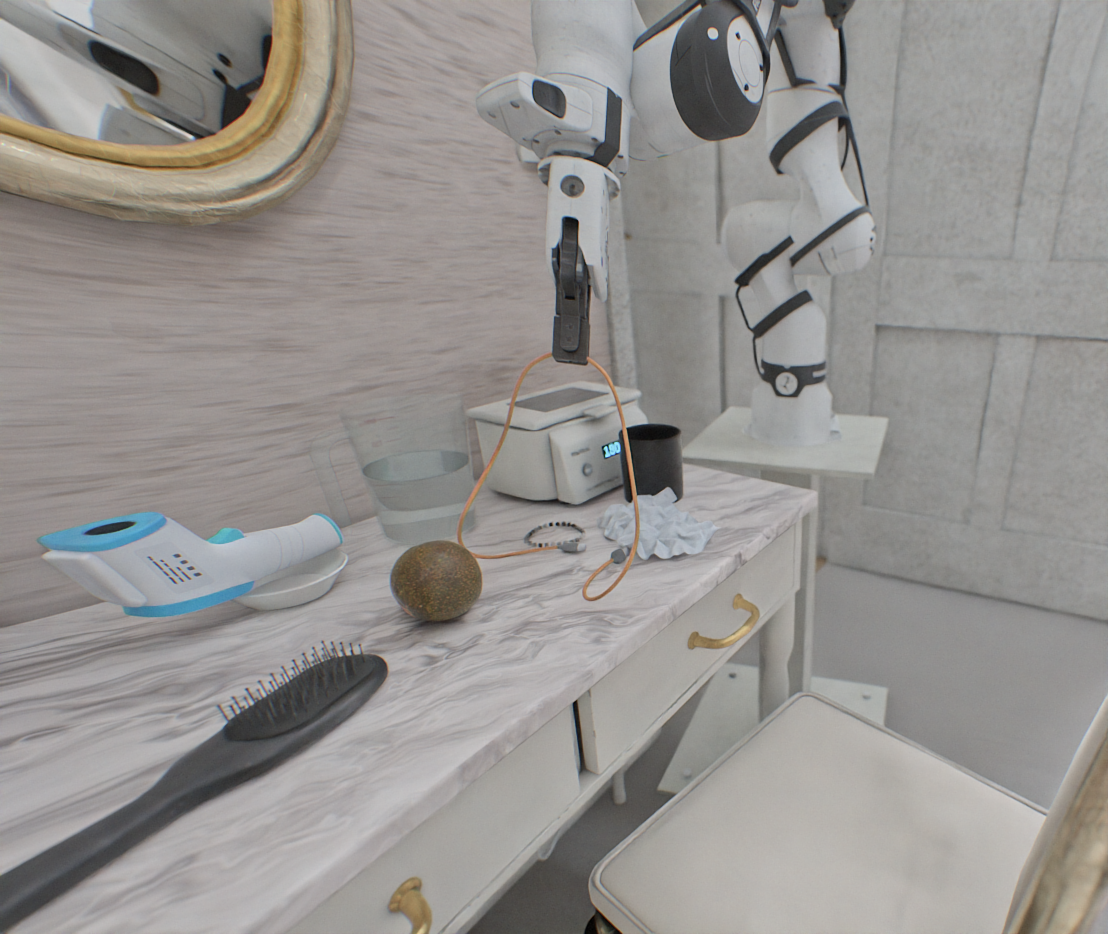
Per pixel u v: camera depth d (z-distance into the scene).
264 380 0.728
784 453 1.158
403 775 0.456
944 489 2.086
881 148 1.786
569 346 0.640
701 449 1.172
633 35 0.677
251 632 0.609
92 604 0.674
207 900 0.390
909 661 1.842
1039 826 0.787
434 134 0.831
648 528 0.786
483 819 0.524
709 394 2.795
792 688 1.440
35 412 0.629
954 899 0.699
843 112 1.027
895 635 1.955
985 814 0.791
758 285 1.117
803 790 0.826
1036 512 2.002
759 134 2.322
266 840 0.417
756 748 0.888
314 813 0.431
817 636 1.943
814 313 1.129
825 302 2.036
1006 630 1.990
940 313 1.882
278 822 0.427
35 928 0.397
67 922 0.396
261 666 0.565
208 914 0.384
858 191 1.847
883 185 1.817
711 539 0.787
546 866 1.261
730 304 2.610
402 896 0.468
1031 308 1.789
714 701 1.658
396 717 0.507
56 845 0.414
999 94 1.658
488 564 0.725
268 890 0.390
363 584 0.684
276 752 0.458
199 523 0.710
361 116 0.766
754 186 2.396
